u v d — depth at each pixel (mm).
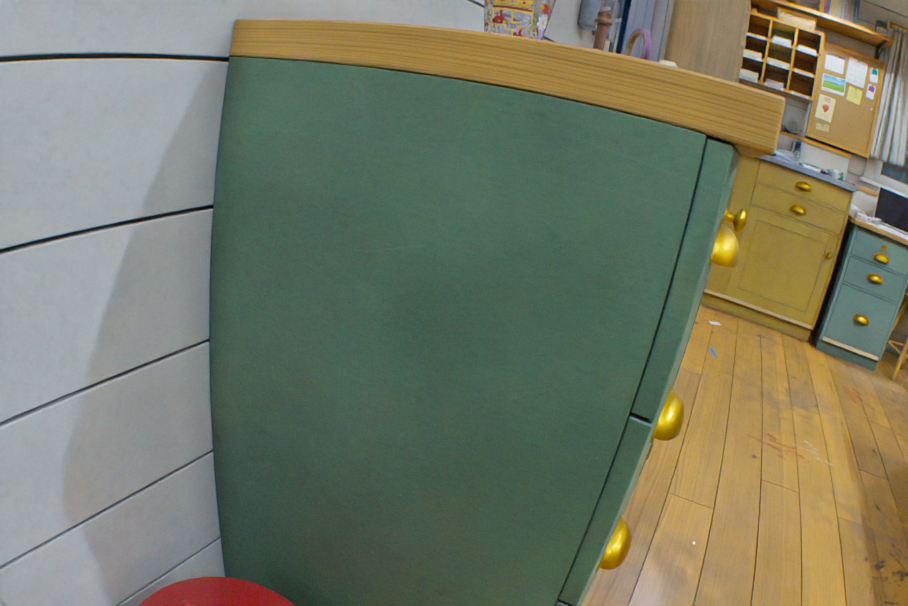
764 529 1296
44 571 415
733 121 304
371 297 453
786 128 3050
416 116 397
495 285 403
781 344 2727
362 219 439
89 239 402
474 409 436
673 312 352
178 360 535
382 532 517
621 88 330
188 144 466
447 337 431
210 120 478
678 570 1136
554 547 434
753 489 1467
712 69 2166
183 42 417
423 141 400
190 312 534
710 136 322
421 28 378
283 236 481
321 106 432
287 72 439
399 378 461
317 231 463
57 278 383
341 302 469
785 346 2710
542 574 446
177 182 469
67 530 443
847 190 2546
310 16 538
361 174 430
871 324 2558
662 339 360
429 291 428
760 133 298
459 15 786
